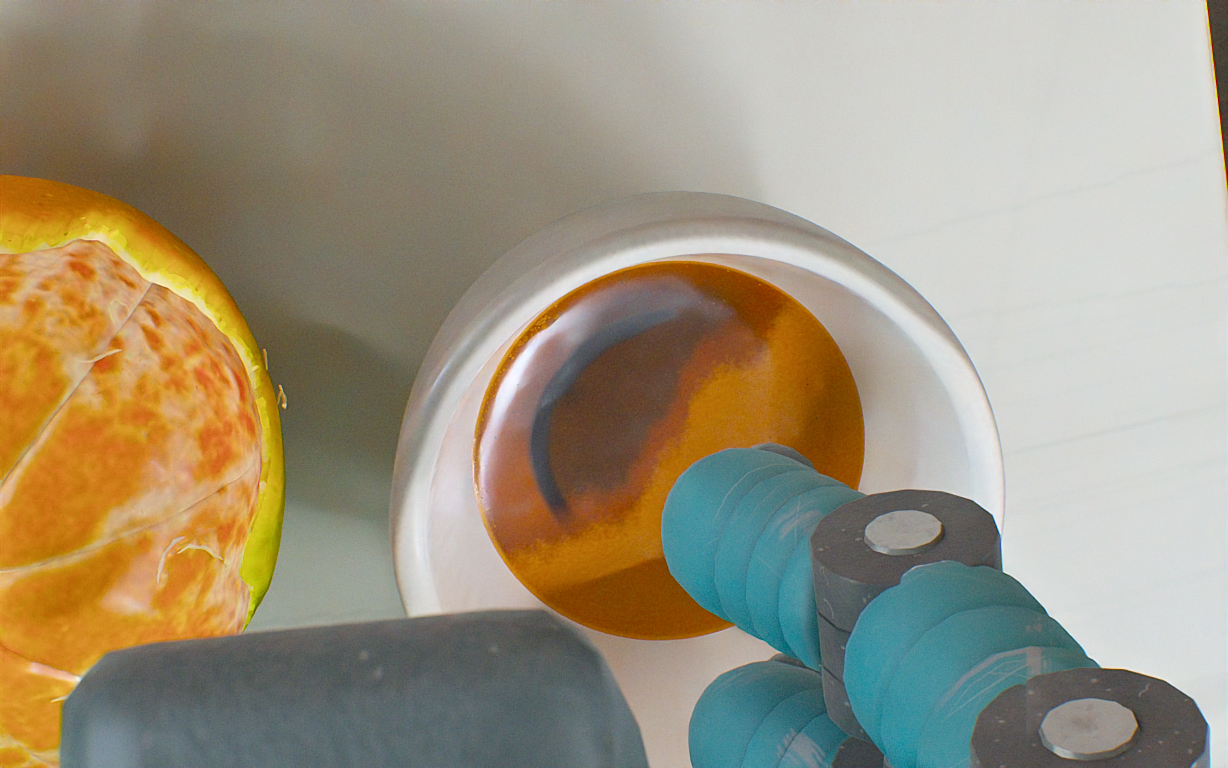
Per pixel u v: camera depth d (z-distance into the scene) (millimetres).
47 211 292
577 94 341
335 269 344
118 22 329
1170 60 351
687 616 334
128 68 331
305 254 342
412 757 77
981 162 352
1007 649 194
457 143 341
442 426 294
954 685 192
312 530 354
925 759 192
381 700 77
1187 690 381
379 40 335
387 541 356
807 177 349
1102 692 186
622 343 322
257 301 343
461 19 336
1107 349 363
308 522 354
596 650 80
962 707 190
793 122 346
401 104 338
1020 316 359
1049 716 183
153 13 330
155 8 330
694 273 320
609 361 323
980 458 303
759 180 348
